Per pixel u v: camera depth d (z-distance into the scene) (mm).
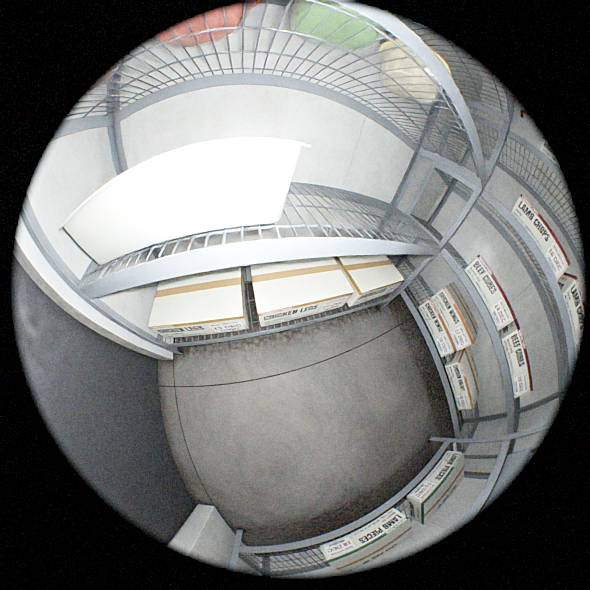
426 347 790
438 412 451
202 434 332
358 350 736
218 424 392
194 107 116
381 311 932
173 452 197
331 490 212
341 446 398
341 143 360
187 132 179
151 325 315
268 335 716
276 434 421
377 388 603
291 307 479
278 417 476
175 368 487
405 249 348
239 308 433
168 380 436
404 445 351
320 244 246
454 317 483
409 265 1115
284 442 399
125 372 215
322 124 287
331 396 568
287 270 564
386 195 611
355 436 432
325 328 793
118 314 206
